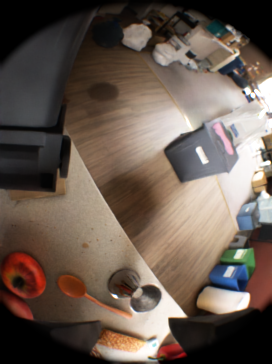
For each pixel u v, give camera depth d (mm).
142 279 268
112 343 187
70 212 235
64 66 65
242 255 1526
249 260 1600
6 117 69
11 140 77
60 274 203
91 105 1309
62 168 121
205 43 2052
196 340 53
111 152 1319
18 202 196
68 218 232
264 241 1750
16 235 183
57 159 99
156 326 253
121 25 1886
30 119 78
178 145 1426
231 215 2040
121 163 1345
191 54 2420
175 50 1930
